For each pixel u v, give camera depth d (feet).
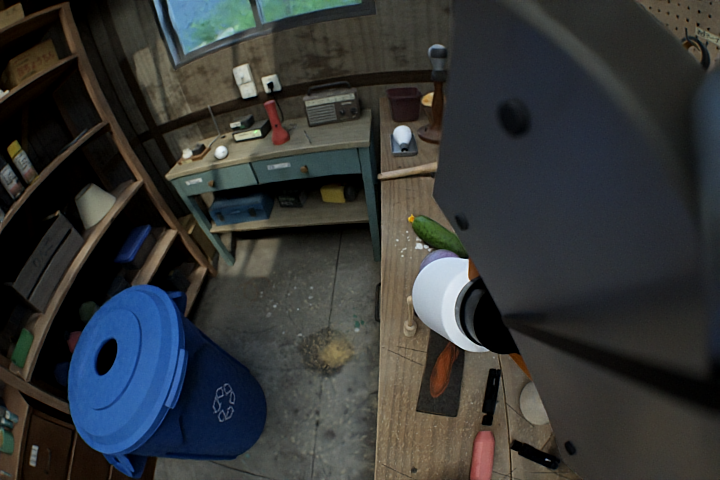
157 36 2.907
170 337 2.000
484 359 1.229
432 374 1.196
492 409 1.010
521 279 0.204
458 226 0.287
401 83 3.741
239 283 5.370
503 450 0.911
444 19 2.873
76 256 2.492
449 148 0.217
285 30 3.140
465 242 0.308
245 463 3.039
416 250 1.769
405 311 1.490
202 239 5.617
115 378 1.629
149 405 1.559
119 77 3.333
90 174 3.350
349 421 3.400
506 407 1.050
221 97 3.967
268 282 5.287
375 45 3.307
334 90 3.628
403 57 3.416
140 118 4.113
